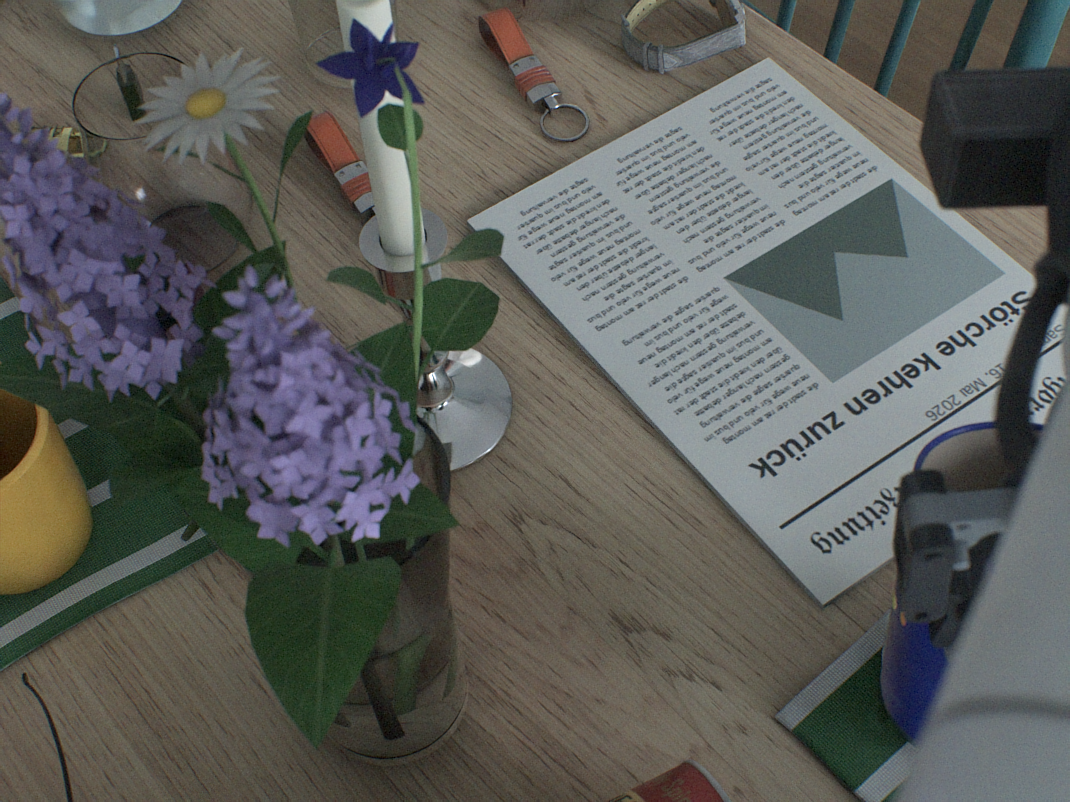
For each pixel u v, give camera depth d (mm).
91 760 706
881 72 1302
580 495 779
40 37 1012
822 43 2070
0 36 1014
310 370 406
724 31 946
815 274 851
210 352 492
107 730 714
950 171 387
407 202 670
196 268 499
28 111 448
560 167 917
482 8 1008
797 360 816
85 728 715
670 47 945
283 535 449
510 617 739
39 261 462
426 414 794
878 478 770
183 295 514
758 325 832
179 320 487
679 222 879
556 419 808
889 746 689
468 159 925
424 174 919
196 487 462
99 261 463
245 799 691
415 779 693
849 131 916
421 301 524
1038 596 184
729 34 949
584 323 838
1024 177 388
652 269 859
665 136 921
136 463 525
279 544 529
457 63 977
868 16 2098
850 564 741
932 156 401
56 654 739
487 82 965
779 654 721
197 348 499
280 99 965
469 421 798
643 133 924
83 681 730
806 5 2118
